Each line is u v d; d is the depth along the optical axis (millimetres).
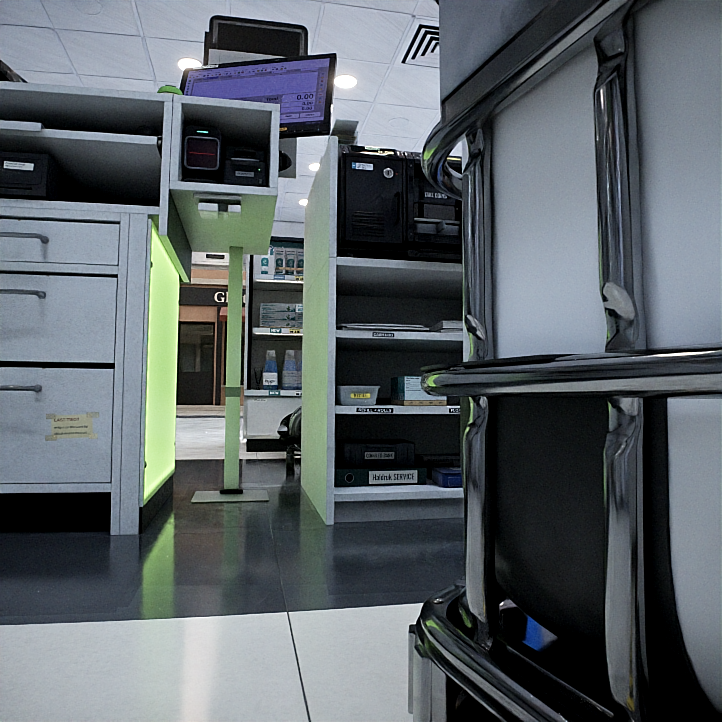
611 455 308
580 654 462
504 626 517
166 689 586
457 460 1779
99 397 1249
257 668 639
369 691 590
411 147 6037
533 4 356
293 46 2054
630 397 298
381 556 1101
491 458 436
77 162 1404
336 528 1333
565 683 363
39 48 4223
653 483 303
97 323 1257
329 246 1410
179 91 1422
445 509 1451
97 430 1244
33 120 1397
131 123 1423
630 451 302
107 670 624
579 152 367
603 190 317
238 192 1336
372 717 541
